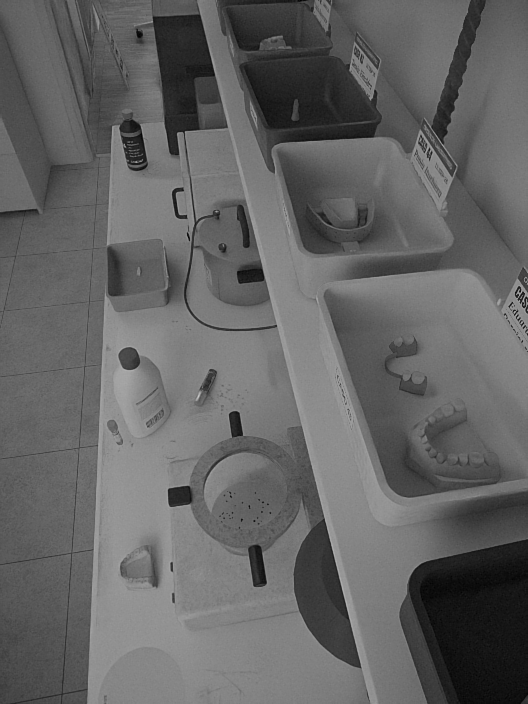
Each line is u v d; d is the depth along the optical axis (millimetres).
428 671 265
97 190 2961
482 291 410
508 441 386
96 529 870
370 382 421
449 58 608
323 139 588
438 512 328
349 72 664
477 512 348
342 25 937
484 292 408
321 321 413
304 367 434
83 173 3072
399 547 339
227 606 697
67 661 1469
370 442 319
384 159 571
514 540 342
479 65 551
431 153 481
